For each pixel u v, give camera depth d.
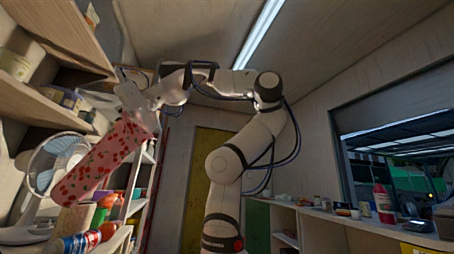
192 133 2.858
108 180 1.720
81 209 0.552
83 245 0.475
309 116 2.379
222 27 1.506
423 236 0.830
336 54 1.726
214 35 1.594
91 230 0.518
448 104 1.243
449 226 0.756
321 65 1.892
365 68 1.714
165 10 1.387
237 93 0.684
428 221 0.958
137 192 1.481
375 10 1.297
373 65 1.645
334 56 1.753
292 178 2.520
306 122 2.419
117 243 0.601
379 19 1.362
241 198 2.758
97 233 0.522
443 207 0.811
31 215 0.620
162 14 1.422
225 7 1.333
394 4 1.252
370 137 5.915
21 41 0.668
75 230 0.536
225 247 0.446
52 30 0.657
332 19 1.376
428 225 0.938
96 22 0.750
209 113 3.071
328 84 2.136
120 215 0.842
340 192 1.773
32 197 0.632
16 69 0.442
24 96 0.466
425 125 4.795
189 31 1.568
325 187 1.945
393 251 1.302
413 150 7.266
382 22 1.384
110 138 0.515
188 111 2.960
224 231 0.465
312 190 2.120
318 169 2.081
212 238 0.458
